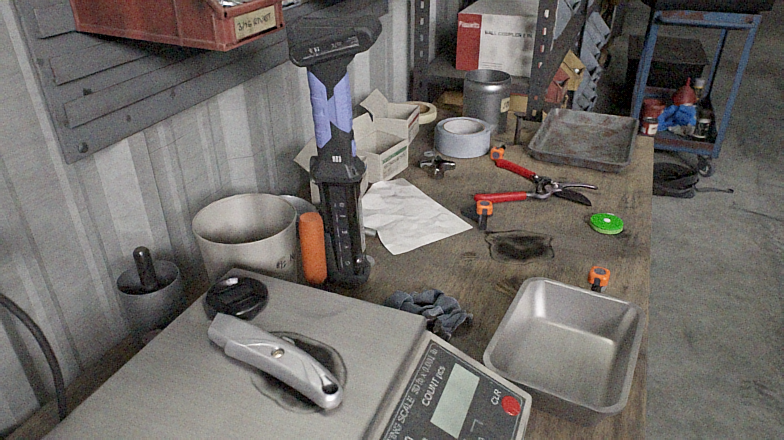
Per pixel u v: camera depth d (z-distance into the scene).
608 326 0.673
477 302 0.739
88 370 0.638
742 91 4.333
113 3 0.524
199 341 0.510
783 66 4.920
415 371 0.504
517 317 0.657
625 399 0.536
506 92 1.196
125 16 0.526
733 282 2.260
